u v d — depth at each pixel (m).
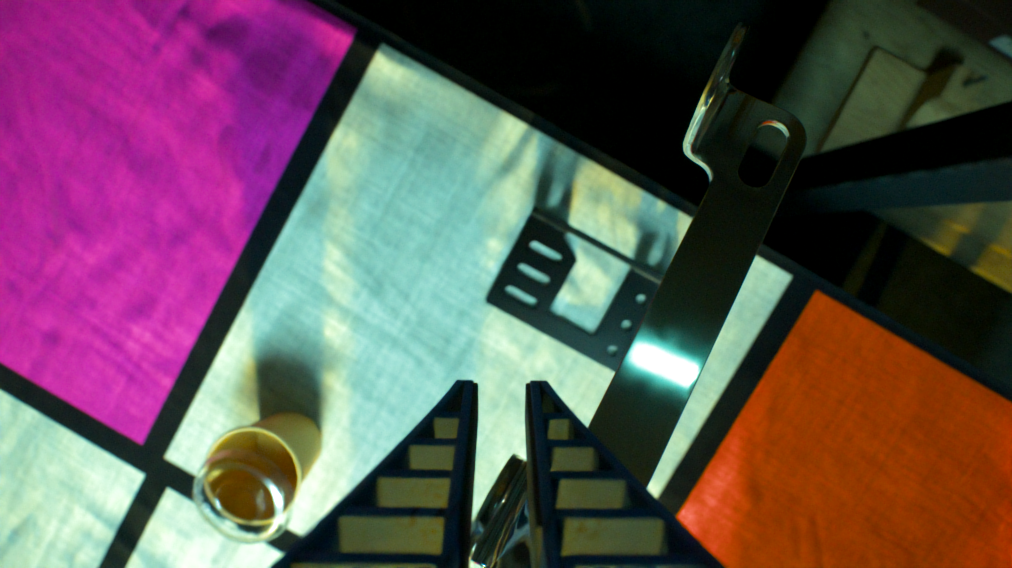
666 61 1.102
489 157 0.433
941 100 0.821
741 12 1.091
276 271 0.446
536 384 0.148
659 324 0.173
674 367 0.169
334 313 0.446
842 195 0.570
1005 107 0.376
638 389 0.168
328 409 0.452
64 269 0.452
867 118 0.884
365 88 0.433
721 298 0.174
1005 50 0.869
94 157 0.445
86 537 0.467
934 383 0.433
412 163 0.436
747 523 0.446
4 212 0.450
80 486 0.464
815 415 0.438
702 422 0.442
